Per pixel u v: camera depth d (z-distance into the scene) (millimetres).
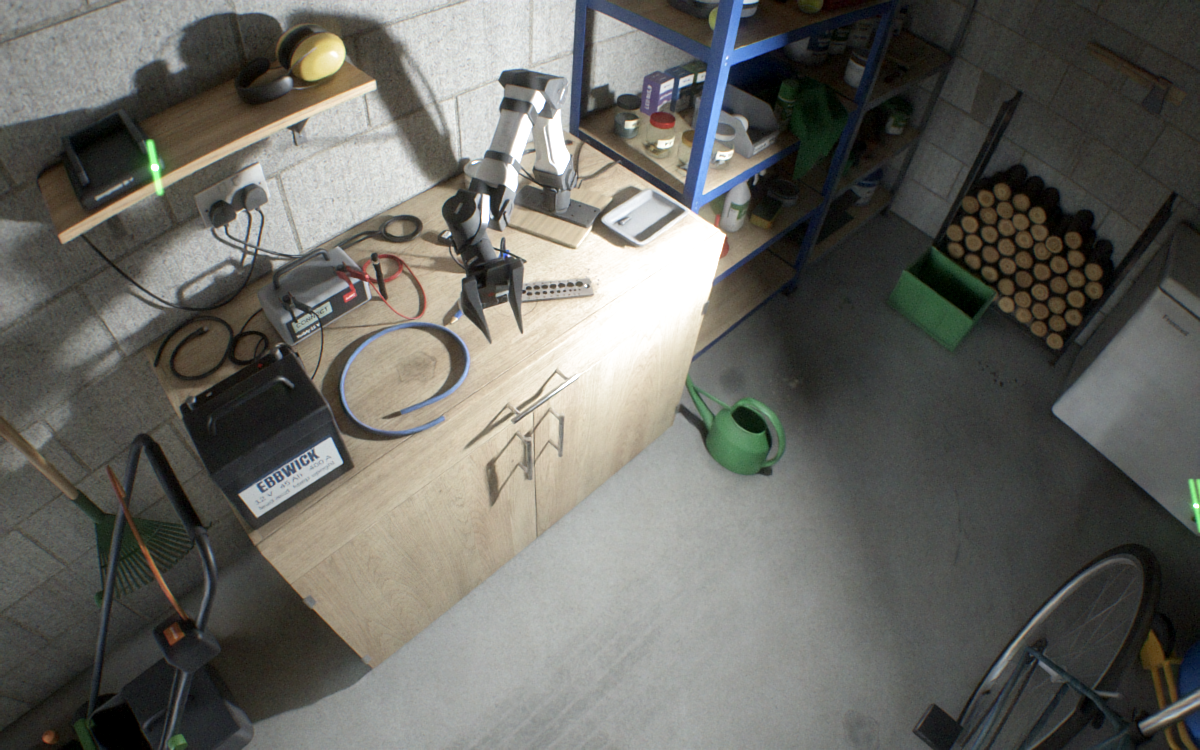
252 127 917
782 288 2619
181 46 902
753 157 1761
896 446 2321
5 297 900
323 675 1681
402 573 1415
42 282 944
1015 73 2331
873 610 1938
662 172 1675
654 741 1668
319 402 948
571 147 1711
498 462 1425
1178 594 2002
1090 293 2345
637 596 1920
